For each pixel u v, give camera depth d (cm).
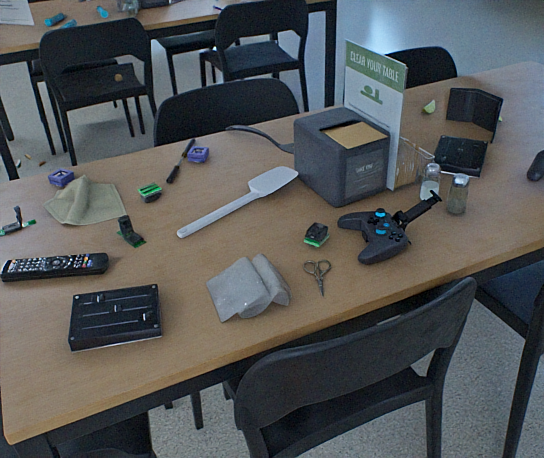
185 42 327.4
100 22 265.0
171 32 265.5
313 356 84.9
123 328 94.3
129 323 95.2
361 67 126.2
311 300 101.3
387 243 109.0
